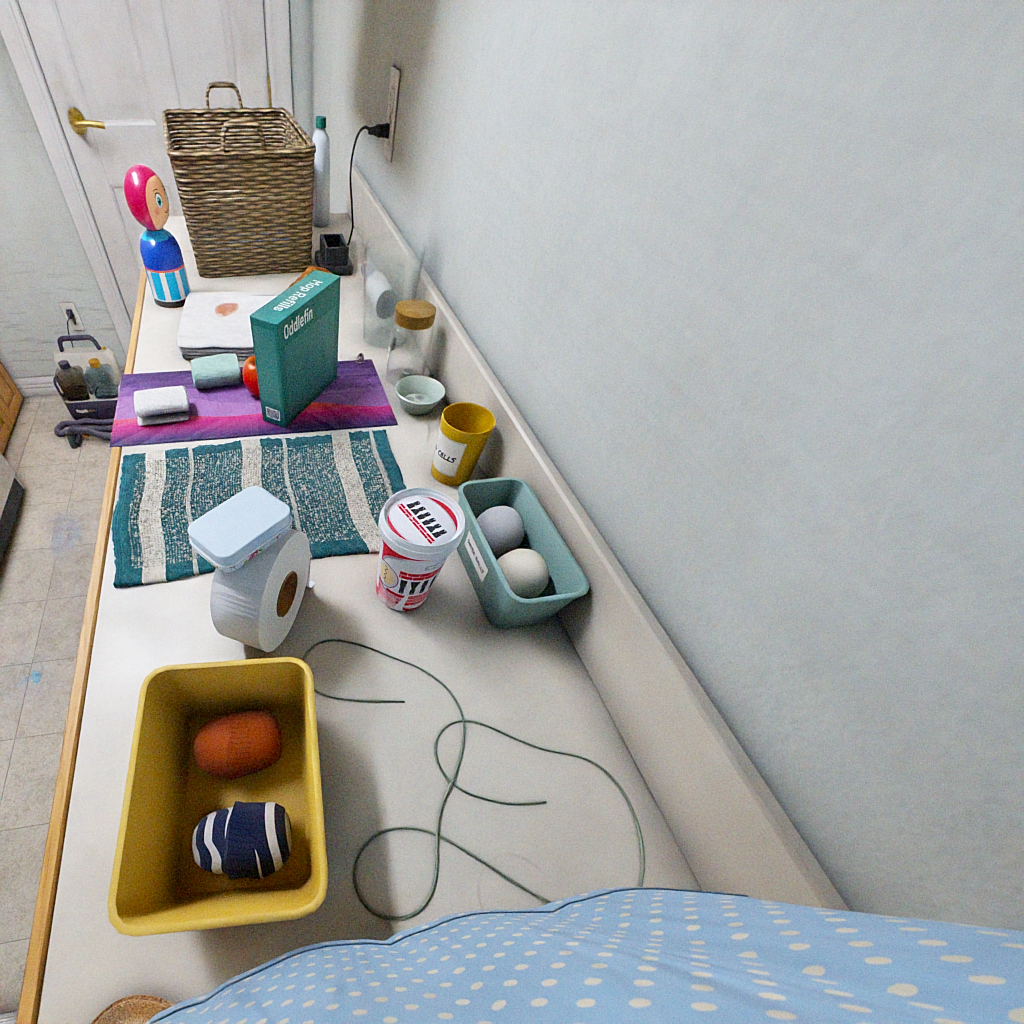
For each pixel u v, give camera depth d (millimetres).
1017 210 183
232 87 969
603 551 426
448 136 643
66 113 1494
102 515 574
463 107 593
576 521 452
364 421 698
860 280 232
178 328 794
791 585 282
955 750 220
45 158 1576
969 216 195
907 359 219
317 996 167
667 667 364
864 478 241
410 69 740
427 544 397
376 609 505
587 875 365
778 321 271
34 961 326
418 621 497
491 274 578
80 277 1893
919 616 227
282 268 990
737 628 320
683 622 363
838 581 258
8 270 1834
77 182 1636
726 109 284
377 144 951
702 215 307
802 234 254
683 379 336
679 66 309
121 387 733
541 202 466
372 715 436
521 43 465
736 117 279
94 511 1851
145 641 475
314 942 337
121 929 257
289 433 677
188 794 390
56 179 1626
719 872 341
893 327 223
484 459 627
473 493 527
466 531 511
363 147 1052
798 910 172
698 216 310
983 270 193
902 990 110
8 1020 942
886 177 218
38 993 318
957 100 194
